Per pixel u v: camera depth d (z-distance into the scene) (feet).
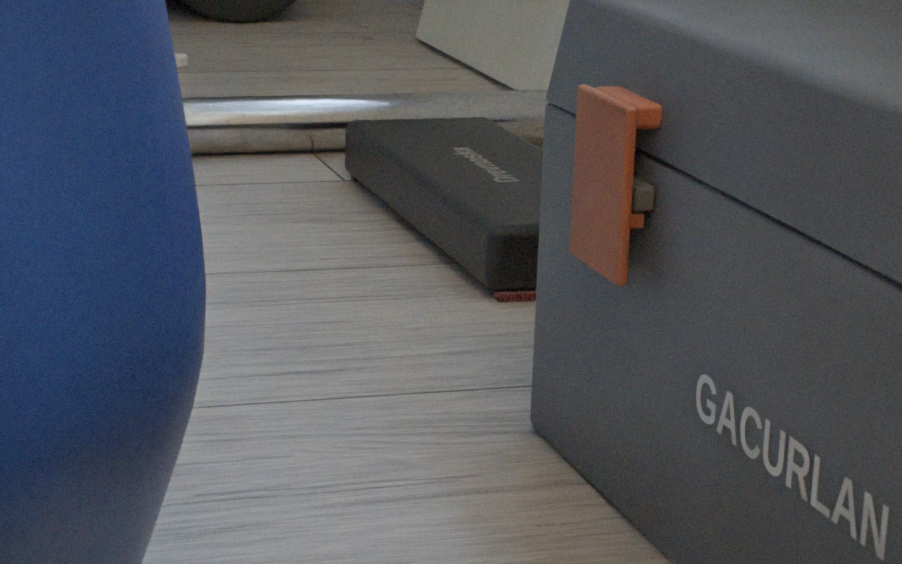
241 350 2.795
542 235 2.443
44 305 1.369
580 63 2.319
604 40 2.260
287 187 3.797
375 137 3.691
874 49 1.968
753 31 2.059
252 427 2.490
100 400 1.435
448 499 2.281
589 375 2.316
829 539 1.778
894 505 1.667
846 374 1.734
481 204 3.190
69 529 1.441
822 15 2.203
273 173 3.911
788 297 1.831
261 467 2.357
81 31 1.423
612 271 2.124
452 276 3.219
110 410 1.450
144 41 1.488
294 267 3.236
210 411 2.542
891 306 1.656
